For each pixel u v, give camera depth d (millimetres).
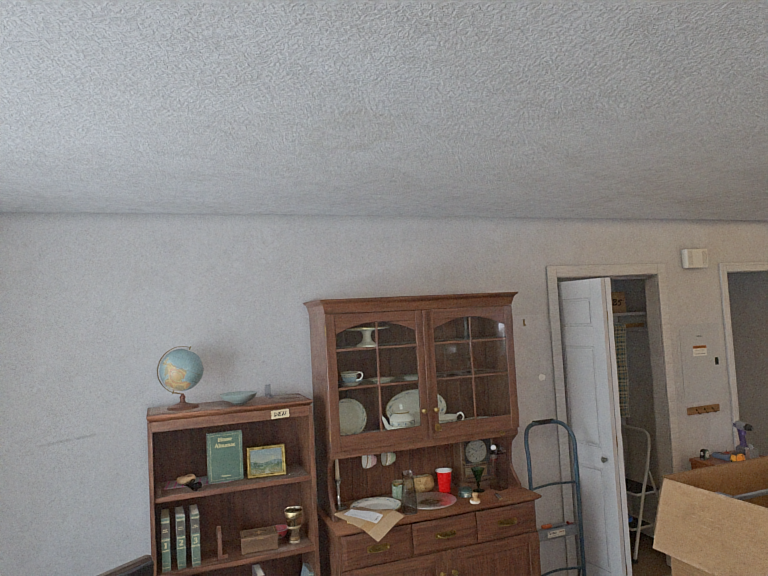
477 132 1960
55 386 2822
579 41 1330
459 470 3386
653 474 4639
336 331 2966
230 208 3005
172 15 1126
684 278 4267
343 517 2893
